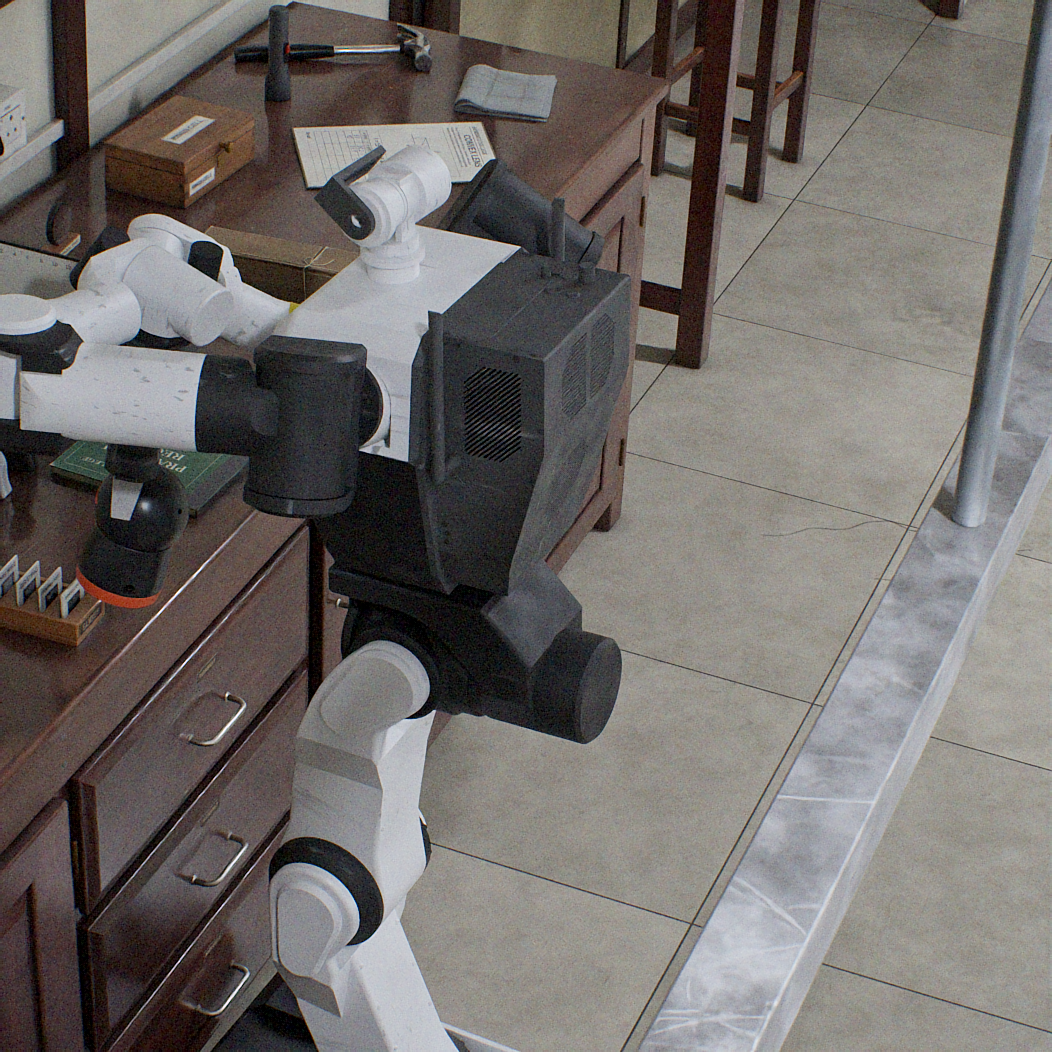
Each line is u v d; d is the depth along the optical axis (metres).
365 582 2.676
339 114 4.116
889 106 6.391
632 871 3.950
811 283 5.580
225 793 3.296
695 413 5.096
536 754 4.175
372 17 4.457
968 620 0.719
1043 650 4.493
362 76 4.245
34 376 2.355
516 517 2.505
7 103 3.666
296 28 4.400
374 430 2.450
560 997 3.710
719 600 4.566
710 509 4.810
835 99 6.406
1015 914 3.912
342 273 2.551
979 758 4.229
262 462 2.371
